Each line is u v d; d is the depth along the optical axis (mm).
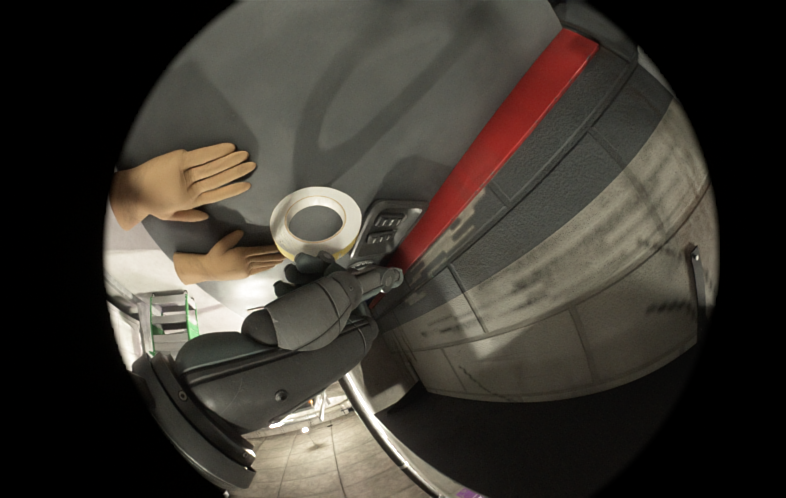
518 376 298
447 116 215
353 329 92
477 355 395
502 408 303
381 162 250
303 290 77
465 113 218
